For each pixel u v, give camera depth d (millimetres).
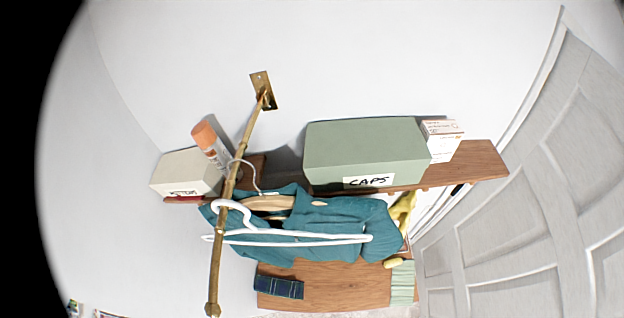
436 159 460
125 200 245
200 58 247
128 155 266
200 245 573
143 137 328
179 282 390
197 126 305
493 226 638
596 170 173
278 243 357
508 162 553
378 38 283
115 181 211
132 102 242
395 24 260
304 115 416
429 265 1322
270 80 330
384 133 397
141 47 155
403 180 417
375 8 235
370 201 371
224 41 238
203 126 302
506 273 499
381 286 955
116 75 154
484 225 704
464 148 505
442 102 411
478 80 353
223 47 247
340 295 928
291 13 228
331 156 361
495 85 359
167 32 168
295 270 1012
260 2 199
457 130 391
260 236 521
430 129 391
